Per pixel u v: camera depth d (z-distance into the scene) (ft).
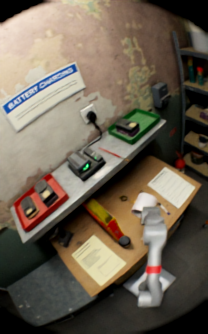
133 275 4.565
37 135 2.416
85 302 2.769
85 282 2.515
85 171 2.511
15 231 2.952
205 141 5.033
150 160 4.091
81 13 1.619
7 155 2.223
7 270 3.286
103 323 3.387
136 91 3.263
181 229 5.151
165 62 3.362
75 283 3.213
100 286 2.389
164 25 2.629
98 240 3.098
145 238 1.338
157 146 4.915
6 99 1.817
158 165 3.902
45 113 2.324
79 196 2.366
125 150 2.712
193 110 4.958
